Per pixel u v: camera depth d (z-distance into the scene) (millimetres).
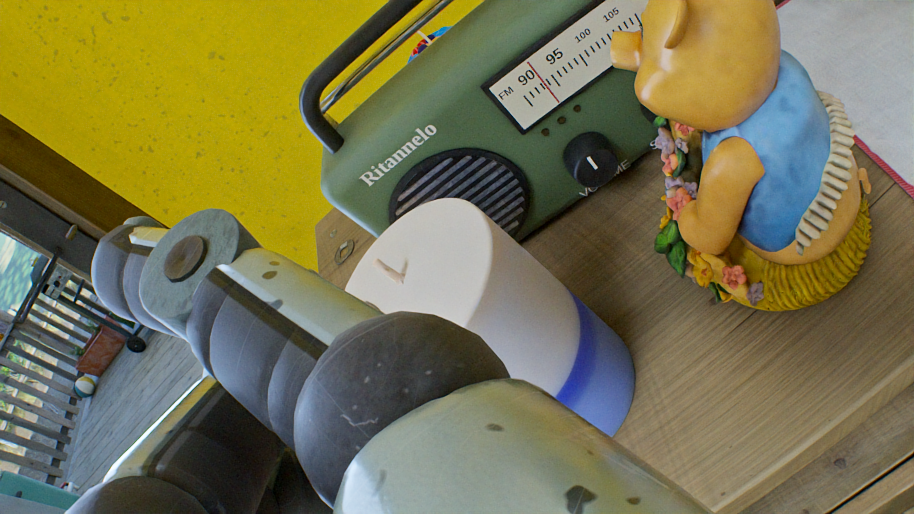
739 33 125
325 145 271
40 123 444
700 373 208
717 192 155
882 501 379
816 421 165
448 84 238
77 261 440
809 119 138
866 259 181
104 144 484
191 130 507
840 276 170
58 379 5610
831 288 173
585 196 308
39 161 409
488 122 251
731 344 205
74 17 400
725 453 183
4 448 6325
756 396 186
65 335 6899
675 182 195
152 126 491
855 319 173
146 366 3155
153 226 65
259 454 51
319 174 582
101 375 3966
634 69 165
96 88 447
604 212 292
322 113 285
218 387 58
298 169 571
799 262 165
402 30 262
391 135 250
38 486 1425
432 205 195
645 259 257
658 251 191
